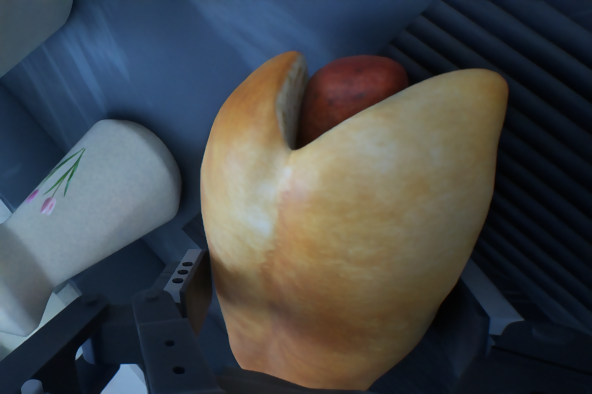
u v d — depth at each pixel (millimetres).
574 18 63
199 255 134
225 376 76
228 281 126
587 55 64
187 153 188
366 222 73
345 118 84
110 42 182
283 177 83
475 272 89
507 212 89
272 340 128
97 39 189
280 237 92
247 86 95
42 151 330
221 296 143
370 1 89
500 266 98
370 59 82
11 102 344
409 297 81
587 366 57
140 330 87
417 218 70
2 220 328
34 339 102
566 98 69
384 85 79
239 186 91
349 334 96
